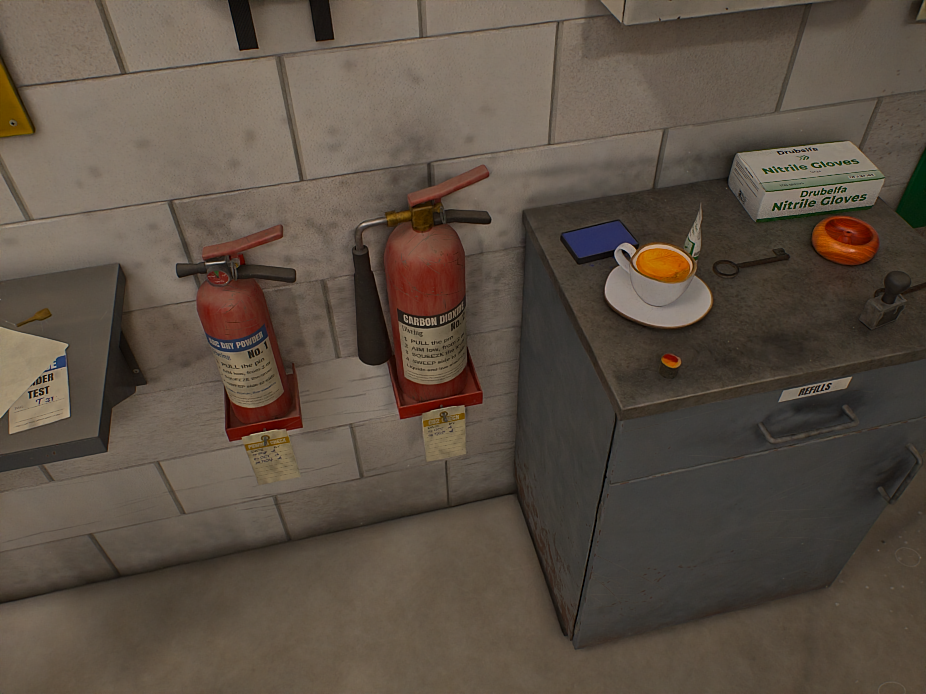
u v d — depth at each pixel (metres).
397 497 1.872
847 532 1.501
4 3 0.930
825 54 1.257
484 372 1.619
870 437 1.249
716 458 1.181
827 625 1.726
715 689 1.633
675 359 1.047
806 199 1.271
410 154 1.209
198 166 1.140
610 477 1.152
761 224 1.290
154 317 1.317
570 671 1.666
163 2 0.971
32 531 1.643
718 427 1.119
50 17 0.953
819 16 1.205
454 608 1.771
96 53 0.995
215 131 1.108
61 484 1.560
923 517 1.913
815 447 1.229
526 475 1.758
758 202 1.271
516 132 1.227
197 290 1.298
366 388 1.570
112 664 1.695
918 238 1.256
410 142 1.194
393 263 1.206
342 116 1.137
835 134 1.383
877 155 1.443
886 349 1.084
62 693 1.654
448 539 1.896
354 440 1.685
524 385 1.608
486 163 1.253
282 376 1.354
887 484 1.389
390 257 1.209
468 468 1.856
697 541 1.372
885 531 1.888
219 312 1.188
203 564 1.861
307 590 1.809
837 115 1.354
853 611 1.747
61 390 1.030
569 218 1.313
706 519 1.319
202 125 1.097
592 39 1.144
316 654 1.702
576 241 1.247
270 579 1.830
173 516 1.723
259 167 1.164
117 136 1.080
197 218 1.201
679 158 1.339
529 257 1.378
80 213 1.151
